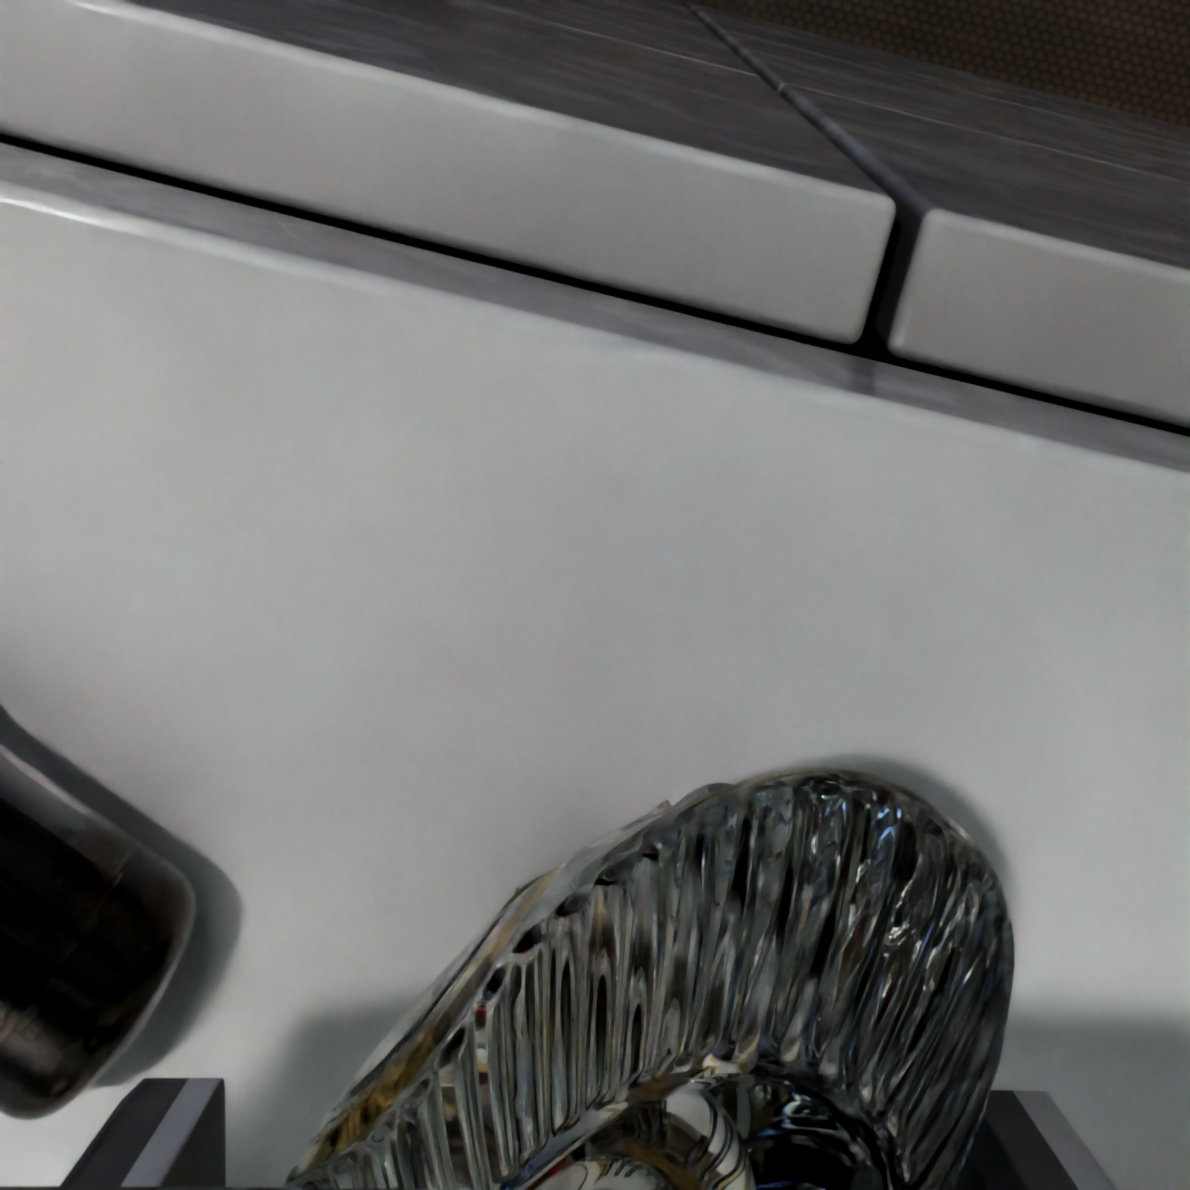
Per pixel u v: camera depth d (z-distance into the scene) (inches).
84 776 10.12
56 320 9.57
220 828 10.19
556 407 9.69
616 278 10.75
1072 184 14.75
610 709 10.05
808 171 10.90
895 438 9.73
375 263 9.84
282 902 10.29
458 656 9.98
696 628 9.96
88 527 9.81
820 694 10.04
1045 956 10.38
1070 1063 10.53
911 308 10.80
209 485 9.77
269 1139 10.60
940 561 9.88
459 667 10.00
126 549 9.84
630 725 10.07
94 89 10.50
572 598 9.91
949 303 10.79
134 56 10.46
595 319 9.87
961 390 10.47
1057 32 43.90
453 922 10.32
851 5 43.73
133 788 10.13
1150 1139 10.63
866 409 9.71
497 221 10.67
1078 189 14.42
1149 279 10.77
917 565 9.89
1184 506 9.82
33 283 9.53
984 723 10.08
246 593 9.90
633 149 10.59
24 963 9.07
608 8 23.57
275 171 10.60
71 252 9.50
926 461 9.76
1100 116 28.91
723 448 9.74
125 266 9.52
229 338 9.60
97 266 9.51
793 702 10.05
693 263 10.73
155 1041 10.46
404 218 10.66
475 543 9.85
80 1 10.40
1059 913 10.33
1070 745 10.11
